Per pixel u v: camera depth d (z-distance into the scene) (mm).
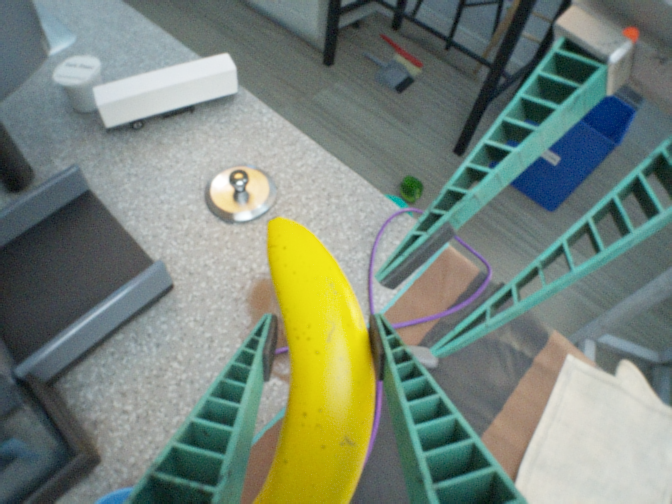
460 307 365
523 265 1513
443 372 341
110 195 392
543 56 1736
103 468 277
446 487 83
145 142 429
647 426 322
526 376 346
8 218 323
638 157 1915
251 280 365
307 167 435
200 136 441
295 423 149
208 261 369
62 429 249
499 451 313
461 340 134
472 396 333
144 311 339
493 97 1566
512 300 378
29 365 262
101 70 481
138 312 327
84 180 363
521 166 146
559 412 330
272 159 435
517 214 1631
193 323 340
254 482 286
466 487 86
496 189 148
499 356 353
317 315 154
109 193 393
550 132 138
